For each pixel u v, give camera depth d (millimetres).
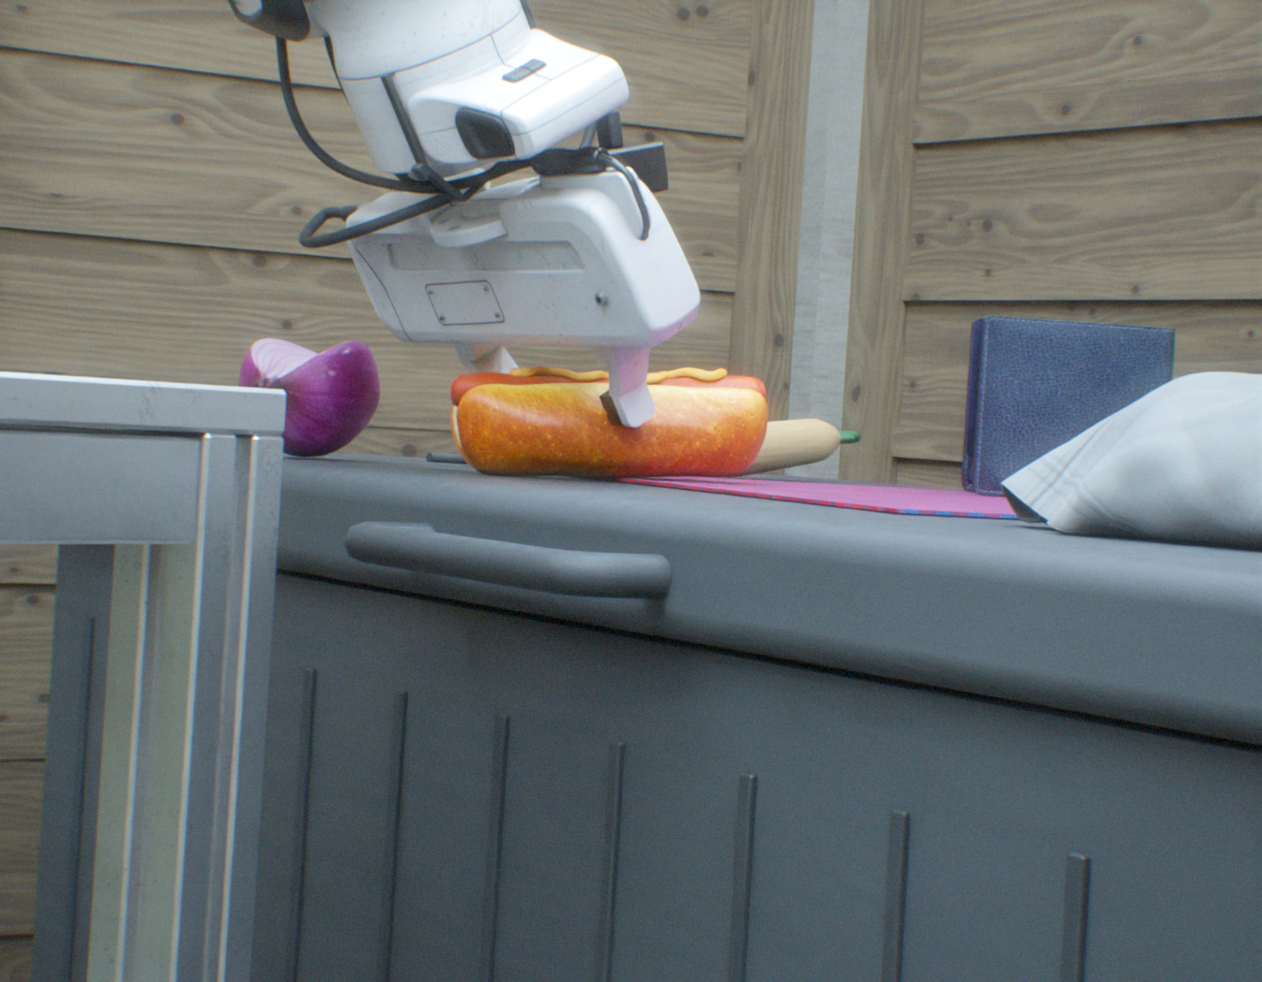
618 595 1075
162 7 1839
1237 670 831
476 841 1226
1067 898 907
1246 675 828
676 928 1096
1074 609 890
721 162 2051
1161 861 877
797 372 2062
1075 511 1039
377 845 1301
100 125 1824
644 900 1115
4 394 948
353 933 1317
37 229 1804
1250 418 1004
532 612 1183
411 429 1939
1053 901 917
